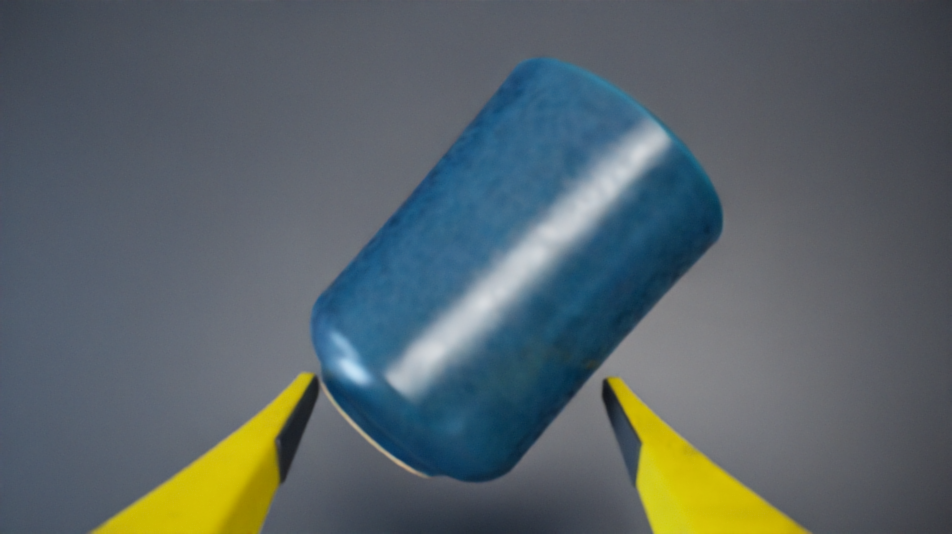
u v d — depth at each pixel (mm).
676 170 141
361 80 226
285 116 224
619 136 139
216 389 207
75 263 215
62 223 217
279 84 226
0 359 209
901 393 205
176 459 203
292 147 222
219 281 213
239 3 232
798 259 213
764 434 203
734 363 207
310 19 231
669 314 210
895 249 214
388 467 202
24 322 211
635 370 207
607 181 139
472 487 200
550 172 140
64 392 207
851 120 222
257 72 227
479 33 229
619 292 145
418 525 198
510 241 138
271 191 219
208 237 216
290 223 217
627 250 142
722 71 226
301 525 199
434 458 140
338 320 144
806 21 229
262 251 215
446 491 200
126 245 216
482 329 136
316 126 223
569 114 142
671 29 229
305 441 203
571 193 139
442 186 151
